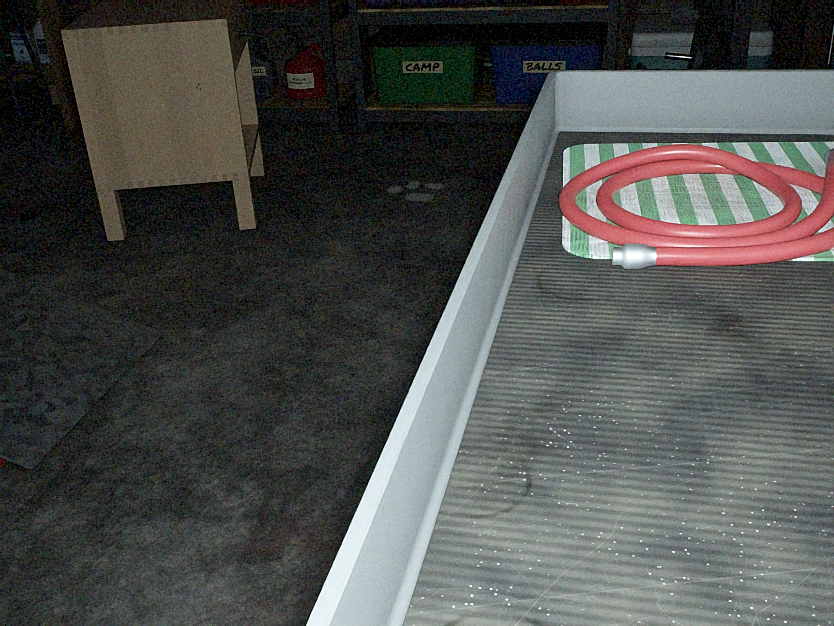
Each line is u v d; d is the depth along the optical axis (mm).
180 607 1493
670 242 624
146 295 2569
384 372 2124
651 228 652
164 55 2707
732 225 638
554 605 353
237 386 2104
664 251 608
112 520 1700
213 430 1948
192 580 1547
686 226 642
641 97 889
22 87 4751
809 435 441
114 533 1667
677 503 402
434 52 3772
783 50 3808
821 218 640
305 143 3817
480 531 393
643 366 506
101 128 2786
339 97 4076
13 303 2268
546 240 671
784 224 649
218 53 2719
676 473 421
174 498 1748
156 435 1943
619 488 414
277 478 1787
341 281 2583
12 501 1767
